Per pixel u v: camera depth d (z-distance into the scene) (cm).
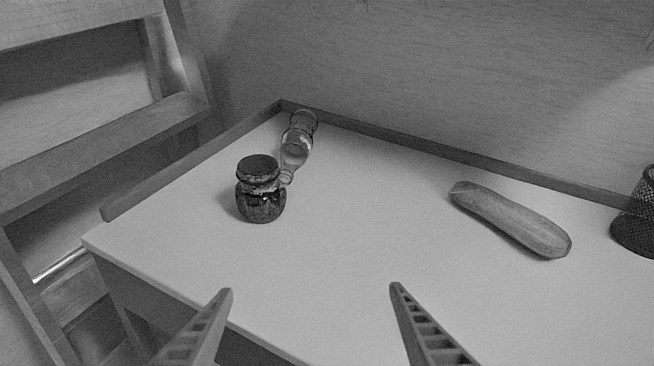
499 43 60.5
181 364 13.4
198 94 85.0
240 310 42.3
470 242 52.3
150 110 79.1
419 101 71.4
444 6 61.5
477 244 52.1
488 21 59.7
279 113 80.2
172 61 91.5
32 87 67.4
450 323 42.1
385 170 65.2
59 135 74.0
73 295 70.0
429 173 65.1
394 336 40.6
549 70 59.1
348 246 50.7
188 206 55.6
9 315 76.4
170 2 74.8
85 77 74.9
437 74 67.4
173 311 47.9
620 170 61.4
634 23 51.8
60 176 61.8
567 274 48.5
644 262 50.8
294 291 44.6
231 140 69.2
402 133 71.1
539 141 65.0
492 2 58.2
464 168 66.8
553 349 40.2
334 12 70.6
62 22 58.0
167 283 44.7
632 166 60.3
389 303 43.9
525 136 65.6
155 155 95.8
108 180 86.4
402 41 67.4
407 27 65.8
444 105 69.6
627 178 61.5
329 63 76.2
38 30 55.5
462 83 66.2
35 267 78.0
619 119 58.0
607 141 60.2
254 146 69.4
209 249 49.2
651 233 49.7
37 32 55.4
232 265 47.3
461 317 42.8
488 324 42.3
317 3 71.2
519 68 60.9
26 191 58.5
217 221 53.4
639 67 53.8
